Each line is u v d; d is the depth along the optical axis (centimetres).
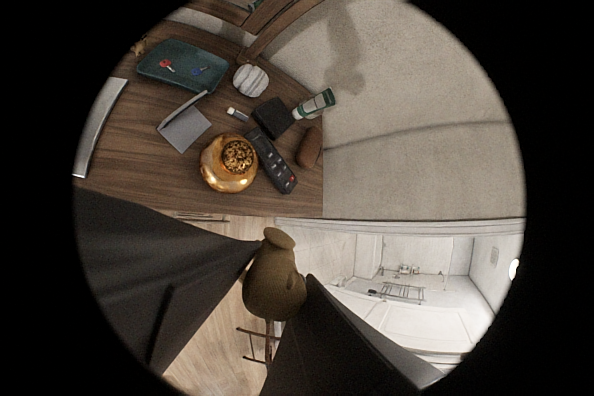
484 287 74.7
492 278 62.1
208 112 22.1
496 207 25.9
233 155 19.5
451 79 20.9
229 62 23.4
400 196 66.5
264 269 5.2
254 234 122.1
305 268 168.3
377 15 12.6
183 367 45.4
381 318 96.6
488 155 28.6
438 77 23.7
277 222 136.0
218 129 24.0
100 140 7.0
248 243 5.5
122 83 6.8
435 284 167.9
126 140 11.2
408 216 62.5
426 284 179.3
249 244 5.5
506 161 19.4
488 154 28.5
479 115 25.9
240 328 96.8
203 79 19.6
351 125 70.4
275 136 32.4
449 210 46.6
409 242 263.7
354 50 26.9
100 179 8.1
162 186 17.0
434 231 51.0
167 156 17.3
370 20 14.9
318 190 46.7
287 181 33.8
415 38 14.6
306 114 37.5
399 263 272.0
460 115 34.3
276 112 32.6
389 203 70.7
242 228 114.2
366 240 269.5
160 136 16.0
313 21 18.7
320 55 30.9
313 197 44.7
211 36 17.6
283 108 34.4
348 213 88.3
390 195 70.6
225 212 25.4
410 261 254.1
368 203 79.6
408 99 41.2
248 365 92.5
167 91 15.0
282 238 7.7
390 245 295.2
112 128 8.5
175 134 17.8
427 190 56.0
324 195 102.6
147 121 13.6
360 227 80.7
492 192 28.1
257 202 30.6
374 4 9.5
